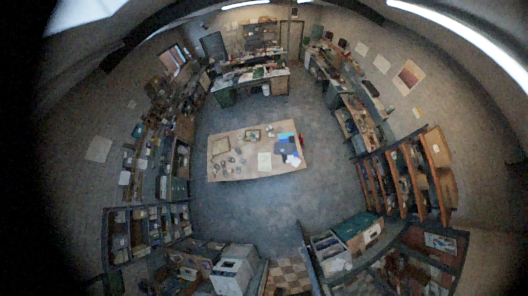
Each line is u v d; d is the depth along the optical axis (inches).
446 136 20.34
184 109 80.14
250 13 73.94
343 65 104.50
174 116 59.87
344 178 89.24
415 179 31.48
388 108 58.51
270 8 75.65
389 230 37.38
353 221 58.65
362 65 77.42
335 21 80.16
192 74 94.87
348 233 45.25
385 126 70.47
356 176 90.51
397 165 49.78
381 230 37.50
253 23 84.04
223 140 62.93
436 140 21.41
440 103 22.14
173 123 56.35
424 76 27.59
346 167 94.59
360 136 79.40
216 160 55.91
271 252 47.59
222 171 53.16
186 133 72.08
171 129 53.24
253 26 93.42
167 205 28.23
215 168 53.26
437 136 20.90
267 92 119.69
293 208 73.28
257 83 127.24
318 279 19.78
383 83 62.16
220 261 20.93
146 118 27.66
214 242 37.22
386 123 68.89
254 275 22.34
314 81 148.13
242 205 67.93
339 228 56.73
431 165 22.33
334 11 71.50
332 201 78.15
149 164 27.36
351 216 70.02
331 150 101.77
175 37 41.90
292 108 120.24
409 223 30.13
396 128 59.08
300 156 65.06
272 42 124.15
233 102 108.71
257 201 72.41
